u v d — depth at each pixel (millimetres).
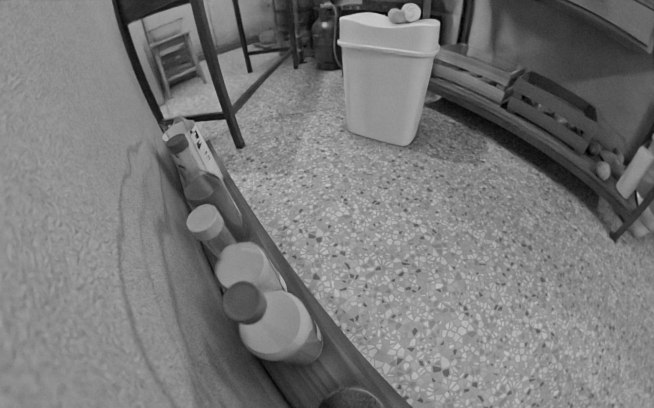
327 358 343
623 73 416
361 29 599
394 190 718
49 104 89
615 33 260
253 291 163
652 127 365
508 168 775
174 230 360
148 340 124
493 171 765
